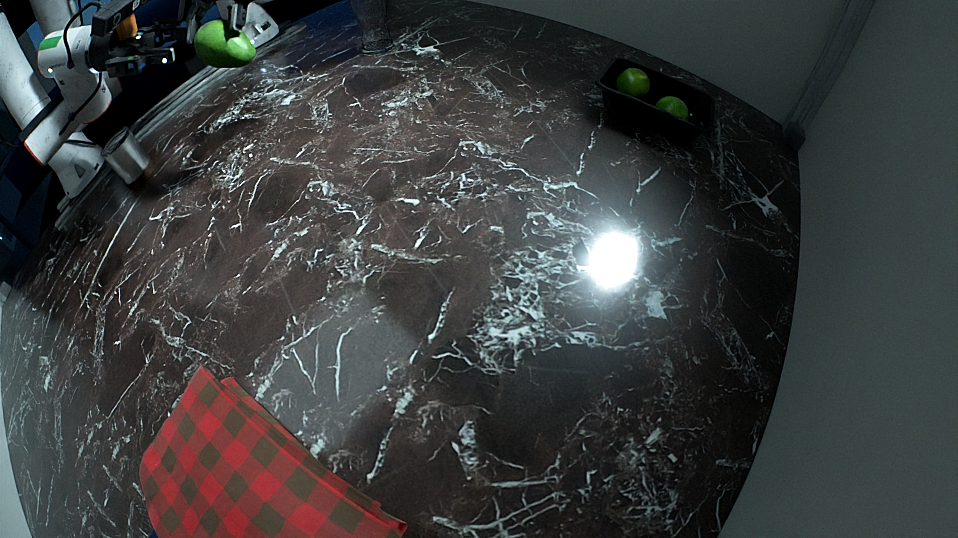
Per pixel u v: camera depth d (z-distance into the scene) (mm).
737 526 174
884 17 165
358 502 209
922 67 107
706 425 246
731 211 377
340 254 347
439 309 314
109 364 259
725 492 208
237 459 212
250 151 450
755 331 290
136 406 239
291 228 367
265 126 483
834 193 290
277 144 453
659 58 607
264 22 631
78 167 393
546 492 227
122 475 190
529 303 317
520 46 600
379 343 297
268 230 366
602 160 419
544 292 322
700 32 503
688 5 477
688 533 193
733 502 201
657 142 444
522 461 242
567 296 320
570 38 632
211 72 658
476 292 323
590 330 301
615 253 344
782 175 422
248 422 235
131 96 2602
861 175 231
